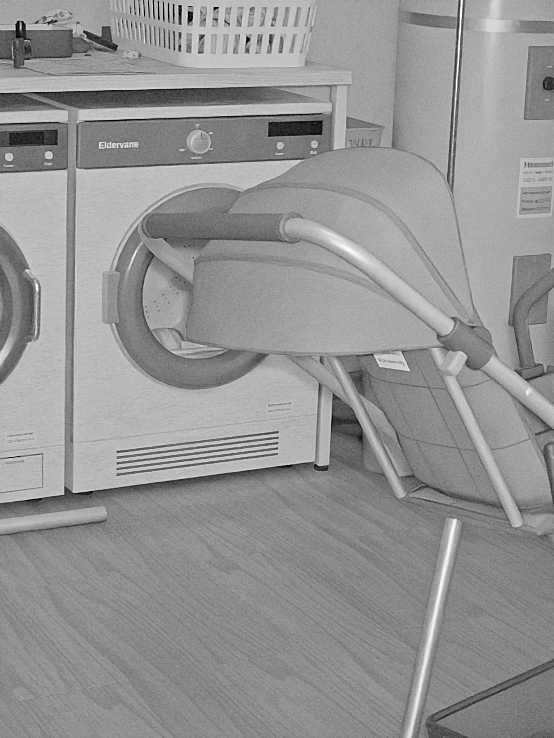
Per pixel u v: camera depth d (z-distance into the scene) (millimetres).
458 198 4536
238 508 3967
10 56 3959
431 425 2300
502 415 2209
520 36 4419
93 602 3434
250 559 3679
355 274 2036
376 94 4855
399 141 4644
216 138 3894
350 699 3077
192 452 4066
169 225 2236
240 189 3961
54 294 3810
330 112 4021
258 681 3131
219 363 4001
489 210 4529
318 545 3770
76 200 3783
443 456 2325
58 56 4013
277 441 4165
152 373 3934
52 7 4366
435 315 2001
